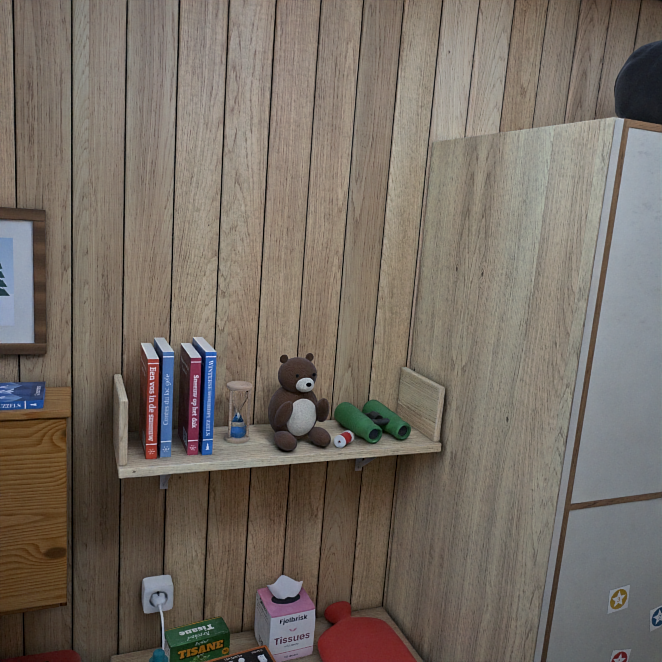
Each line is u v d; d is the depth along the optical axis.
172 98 1.274
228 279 1.390
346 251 1.480
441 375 1.466
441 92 1.488
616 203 1.008
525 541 1.193
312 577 1.626
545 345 1.143
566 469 1.097
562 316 1.103
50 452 1.177
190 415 1.253
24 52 1.164
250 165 1.358
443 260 1.458
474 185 1.345
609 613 1.202
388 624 1.645
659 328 1.100
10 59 1.159
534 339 1.170
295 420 1.341
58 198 1.233
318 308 1.483
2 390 1.198
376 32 1.402
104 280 1.294
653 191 1.033
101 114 1.231
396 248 1.527
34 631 1.386
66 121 1.211
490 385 1.294
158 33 1.241
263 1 1.301
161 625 1.500
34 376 1.281
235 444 1.345
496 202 1.275
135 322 1.335
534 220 1.170
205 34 1.272
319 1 1.342
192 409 1.252
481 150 1.322
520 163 1.206
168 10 1.239
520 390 1.207
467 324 1.369
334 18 1.362
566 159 1.094
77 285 1.277
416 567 1.573
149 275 1.326
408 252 1.541
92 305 1.295
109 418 1.354
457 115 1.516
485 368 1.309
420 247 1.550
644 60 1.317
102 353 1.322
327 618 1.613
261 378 1.464
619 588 1.197
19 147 1.191
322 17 1.352
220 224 1.362
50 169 1.218
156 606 1.408
